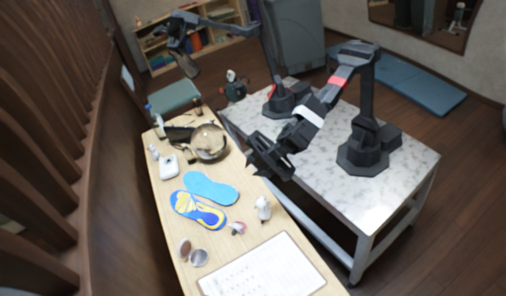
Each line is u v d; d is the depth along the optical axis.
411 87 2.082
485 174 1.297
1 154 0.344
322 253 1.278
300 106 0.584
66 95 0.686
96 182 0.611
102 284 0.390
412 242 1.175
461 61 1.824
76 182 0.550
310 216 1.457
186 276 0.742
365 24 2.798
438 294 0.928
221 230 0.845
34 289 0.291
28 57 0.499
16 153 0.356
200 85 2.994
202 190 0.984
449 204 1.251
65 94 0.682
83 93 0.803
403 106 1.972
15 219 0.320
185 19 0.886
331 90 0.614
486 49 1.580
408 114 1.888
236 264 0.741
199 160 1.123
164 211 0.953
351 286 1.065
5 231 0.250
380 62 2.511
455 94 1.891
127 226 0.688
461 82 1.932
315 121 0.589
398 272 1.086
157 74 3.647
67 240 0.392
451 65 1.954
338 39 3.252
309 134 0.586
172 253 0.812
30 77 0.453
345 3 2.881
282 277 0.683
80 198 0.502
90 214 0.475
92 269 0.371
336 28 3.349
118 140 1.021
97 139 0.727
